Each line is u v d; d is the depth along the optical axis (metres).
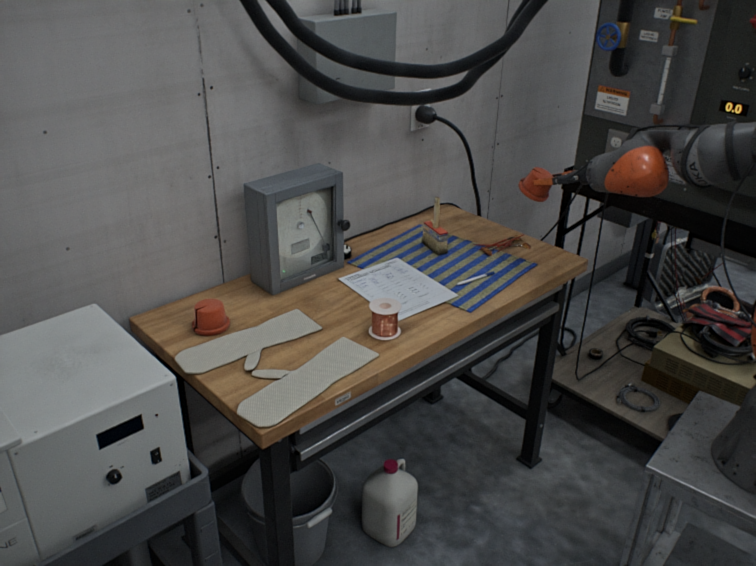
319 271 2.046
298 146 2.060
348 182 2.251
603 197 2.308
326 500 2.203
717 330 2.665
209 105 1.813
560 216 2.464
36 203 1.604
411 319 1.857
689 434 1.754
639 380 2.736
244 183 1.881
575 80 2.928
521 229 3.065
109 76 1.612
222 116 1.851
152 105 1.708
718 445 1.672
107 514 1.317
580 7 2.764
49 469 1.196
